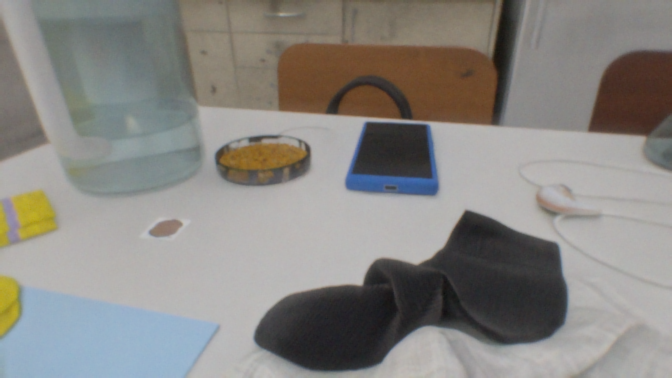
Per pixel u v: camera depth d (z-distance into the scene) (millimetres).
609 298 215
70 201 317
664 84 636
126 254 255
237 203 314
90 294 222
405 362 131
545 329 184
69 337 192
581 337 175
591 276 234
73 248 261
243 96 1806
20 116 1910
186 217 295
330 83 733
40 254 255
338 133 460
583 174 359
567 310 204
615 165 370
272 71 1719
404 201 316
